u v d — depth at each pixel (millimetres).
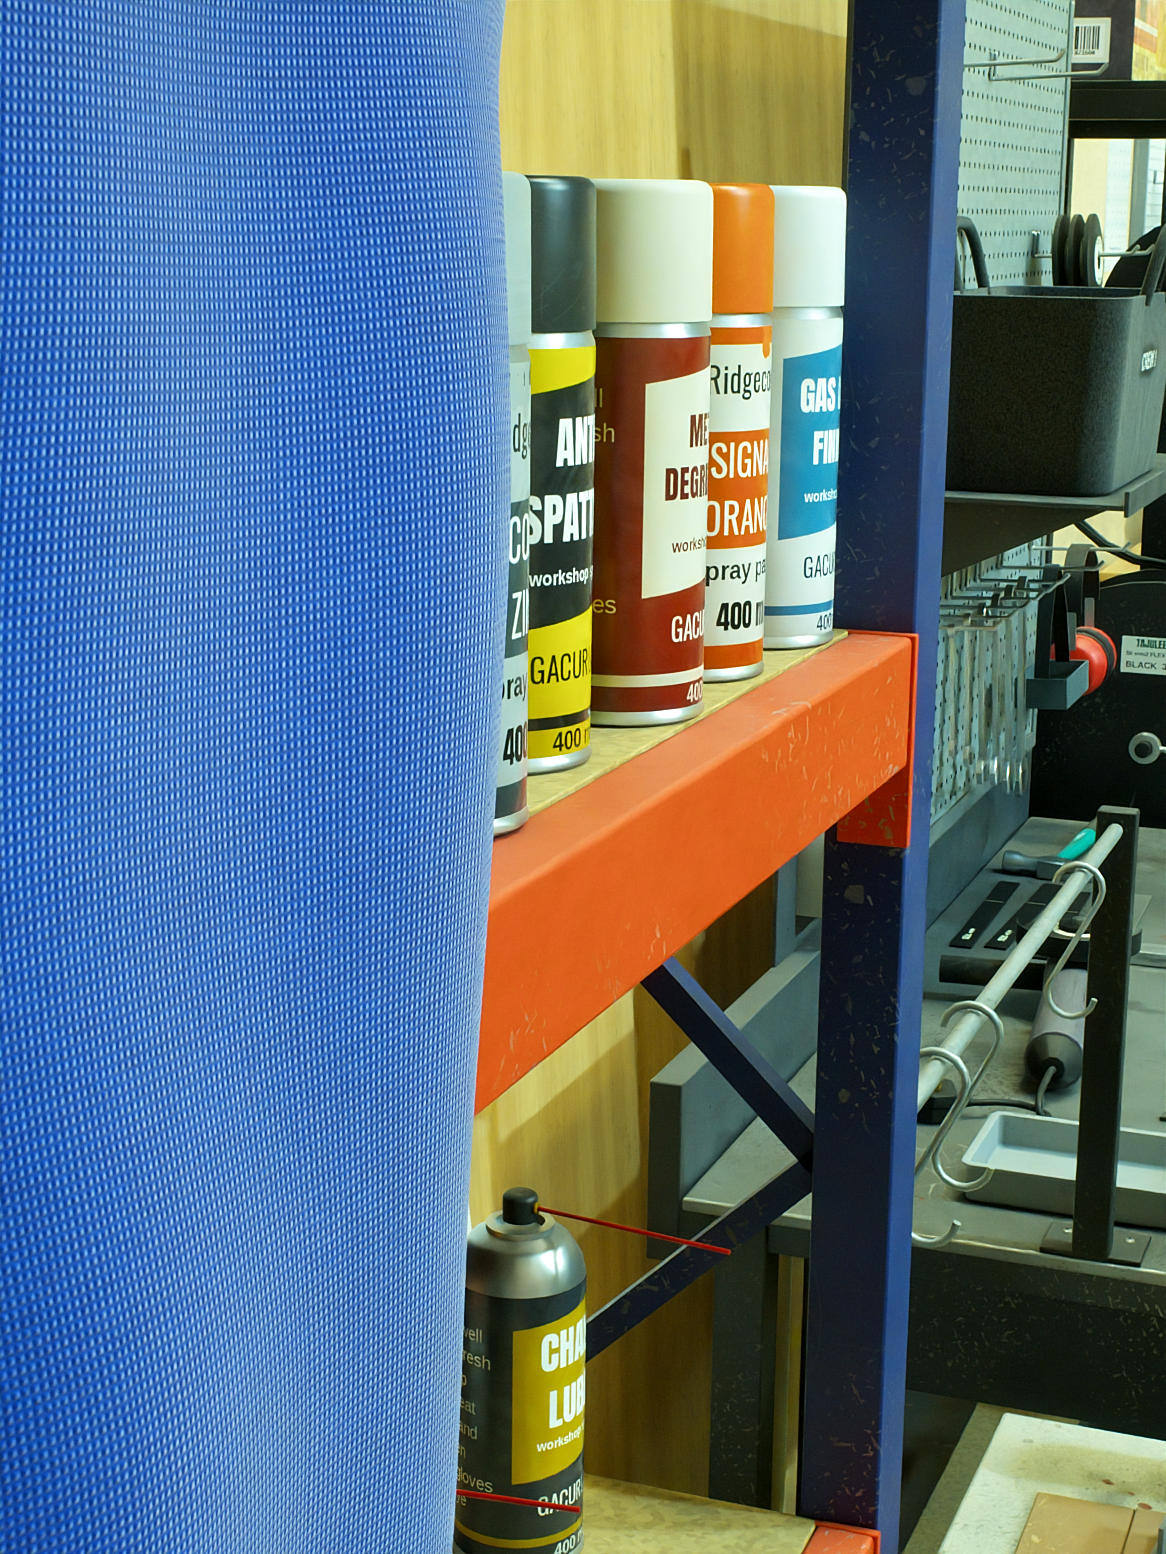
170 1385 349
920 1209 2102
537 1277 1178
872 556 1159
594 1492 1288
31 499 314
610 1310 1305
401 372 385
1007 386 2563
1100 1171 1986
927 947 2851
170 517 341
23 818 319
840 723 1047
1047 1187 2093
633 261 902
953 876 3048
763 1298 2137
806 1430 1259
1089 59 3506
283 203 364
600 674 935
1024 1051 2502
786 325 1077
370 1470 414
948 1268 2076
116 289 325
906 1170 1245
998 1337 2119
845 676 1056
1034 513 2551
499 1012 718
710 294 928
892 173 1121
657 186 899
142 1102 344
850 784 1072
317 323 371
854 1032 1208
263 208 360
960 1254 2070
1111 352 2526
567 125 2259
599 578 928
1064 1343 2099
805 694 1014
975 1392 2137
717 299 995
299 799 374
